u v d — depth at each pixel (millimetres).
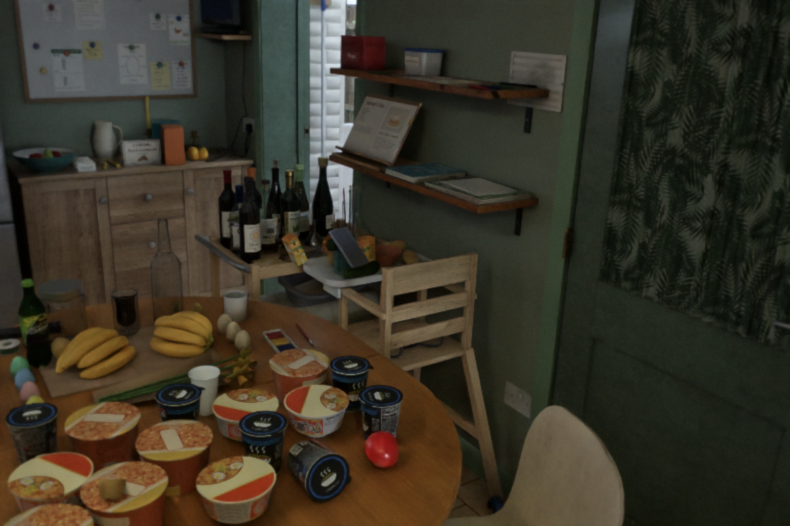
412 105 2591
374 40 2599
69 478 1302
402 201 2900
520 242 2368
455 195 2249
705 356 1860
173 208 3836
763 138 1645
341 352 2005
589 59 2022
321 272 2539
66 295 1891
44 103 3756
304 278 3057
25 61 3646
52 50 3698
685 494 1989
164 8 3941
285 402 1586
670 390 1980
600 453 1520
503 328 2503
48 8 3634
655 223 1906
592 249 2120
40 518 1174
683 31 1757
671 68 1806
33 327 1794
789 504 1728
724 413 1852
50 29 3667
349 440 1590
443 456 1545
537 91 2134
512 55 2261
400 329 2613
